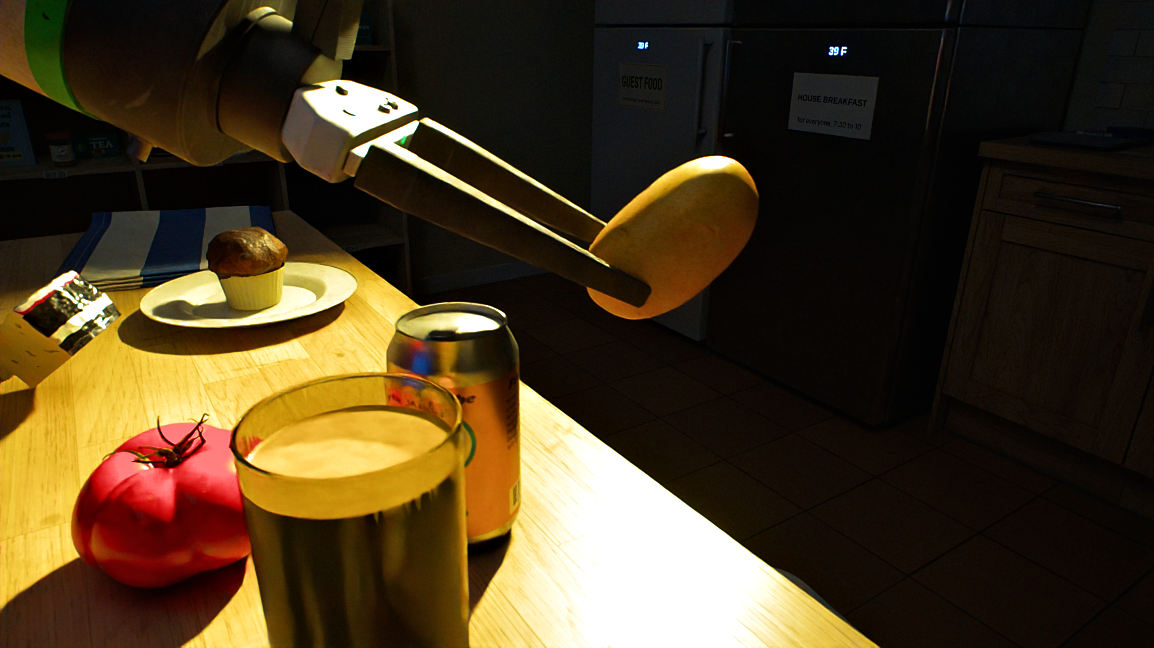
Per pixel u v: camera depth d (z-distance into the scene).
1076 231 1.876
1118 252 1.808
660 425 2.370
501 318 0.376
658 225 0.340
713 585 0.367
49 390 0.556
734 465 2.154
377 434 0.232
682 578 0.371
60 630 0.334
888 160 2.076
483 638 0.333
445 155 0.389
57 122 2.530
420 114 3.250
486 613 0.347
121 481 0.350
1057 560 1.777
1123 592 1.677
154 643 0.328
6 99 2.259
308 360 0.612
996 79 2.071
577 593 0.361
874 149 2.106
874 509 1.961
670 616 0.347
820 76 2.208
